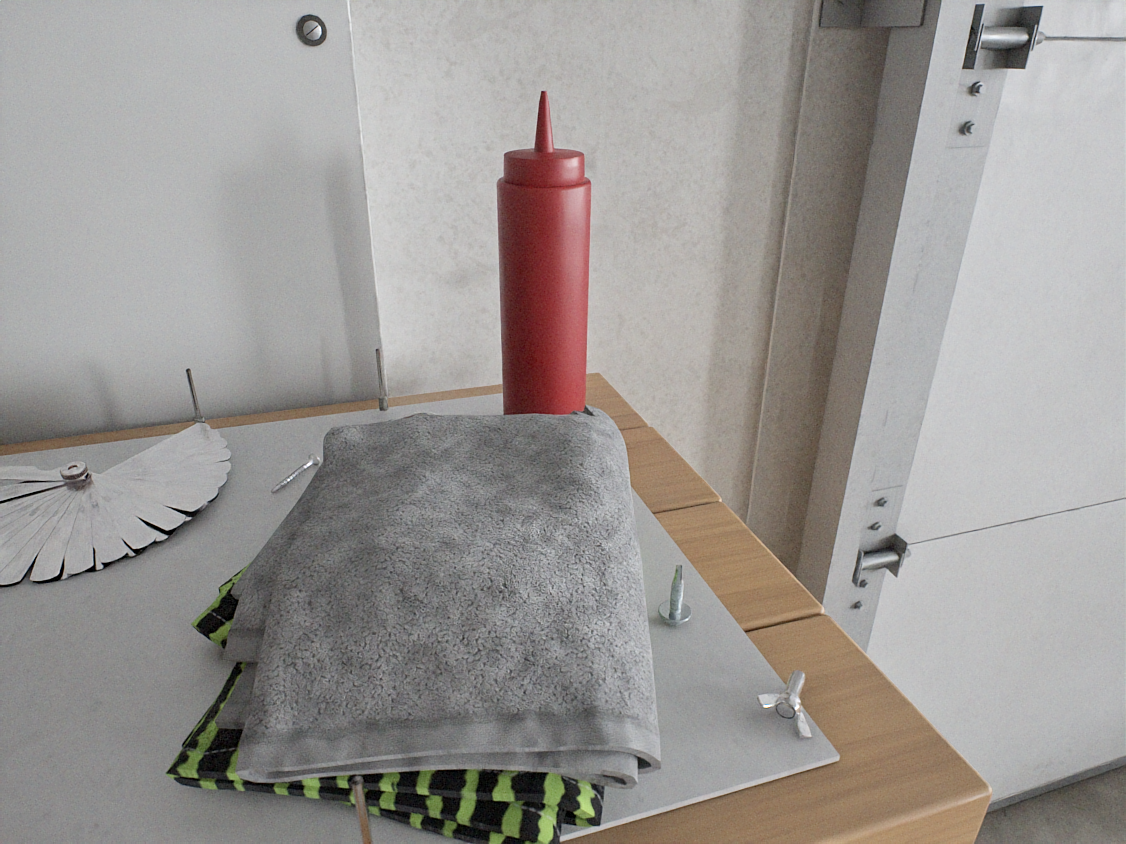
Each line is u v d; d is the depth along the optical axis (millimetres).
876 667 319
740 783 265
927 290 731
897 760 277
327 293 535
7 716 291
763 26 633
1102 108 702
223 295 515
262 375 546
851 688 309
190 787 263
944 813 262
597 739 240
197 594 356
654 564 377
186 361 526
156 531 395
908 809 259
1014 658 1055
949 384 795
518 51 585
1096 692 1166
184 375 530
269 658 265
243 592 306
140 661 317
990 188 703
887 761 277
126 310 501
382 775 250
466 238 635
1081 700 1162
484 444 356
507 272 447
